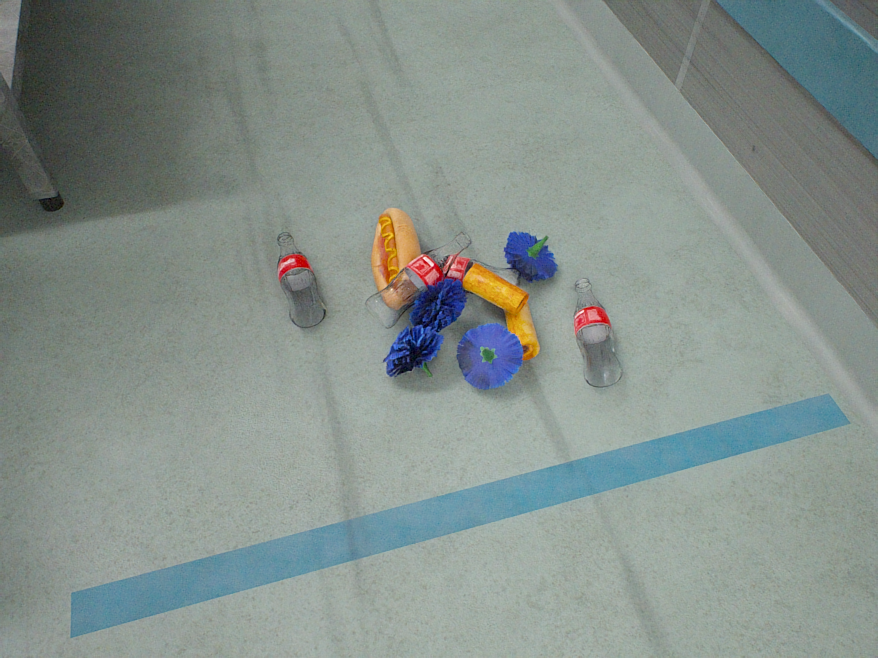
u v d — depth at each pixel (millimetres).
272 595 792
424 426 927
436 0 1593
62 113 1314
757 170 1075
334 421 929
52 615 774
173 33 1487
